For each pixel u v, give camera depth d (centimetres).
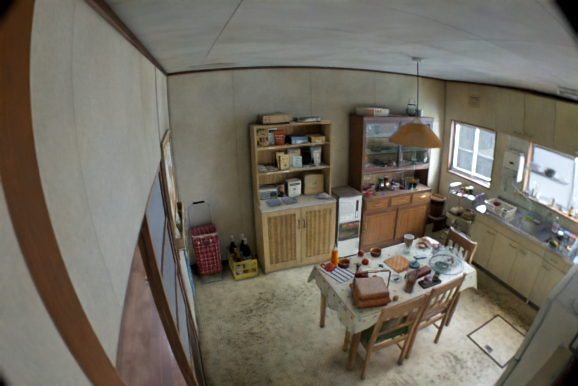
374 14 81.8
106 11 50.6
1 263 17.5
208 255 341.4
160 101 217.8
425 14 72.1
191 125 323.0
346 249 387.8
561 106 197.9
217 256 347.8
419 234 431.8
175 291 188.4
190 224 347.7
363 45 154.5
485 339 225.6
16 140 22.3
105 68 60.1
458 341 233.2
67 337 27.6
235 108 332.2
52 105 31.9
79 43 40.2
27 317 19.9
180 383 209.0
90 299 39.5
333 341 258.8
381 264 251.9
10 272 18.9
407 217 410.0
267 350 251.3
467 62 163.4
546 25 44.4
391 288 221.0
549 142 225.1
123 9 57.6
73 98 40.4
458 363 207.7
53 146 32.9
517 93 255.2
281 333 272.3
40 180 28.4
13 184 21.6
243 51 182.1
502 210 298.7
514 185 314.9
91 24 45.1
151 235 126.5
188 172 339.2
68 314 30.0
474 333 237.4
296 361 237.9
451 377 195.1
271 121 325.5
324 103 362.1
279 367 231.8
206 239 333.6
